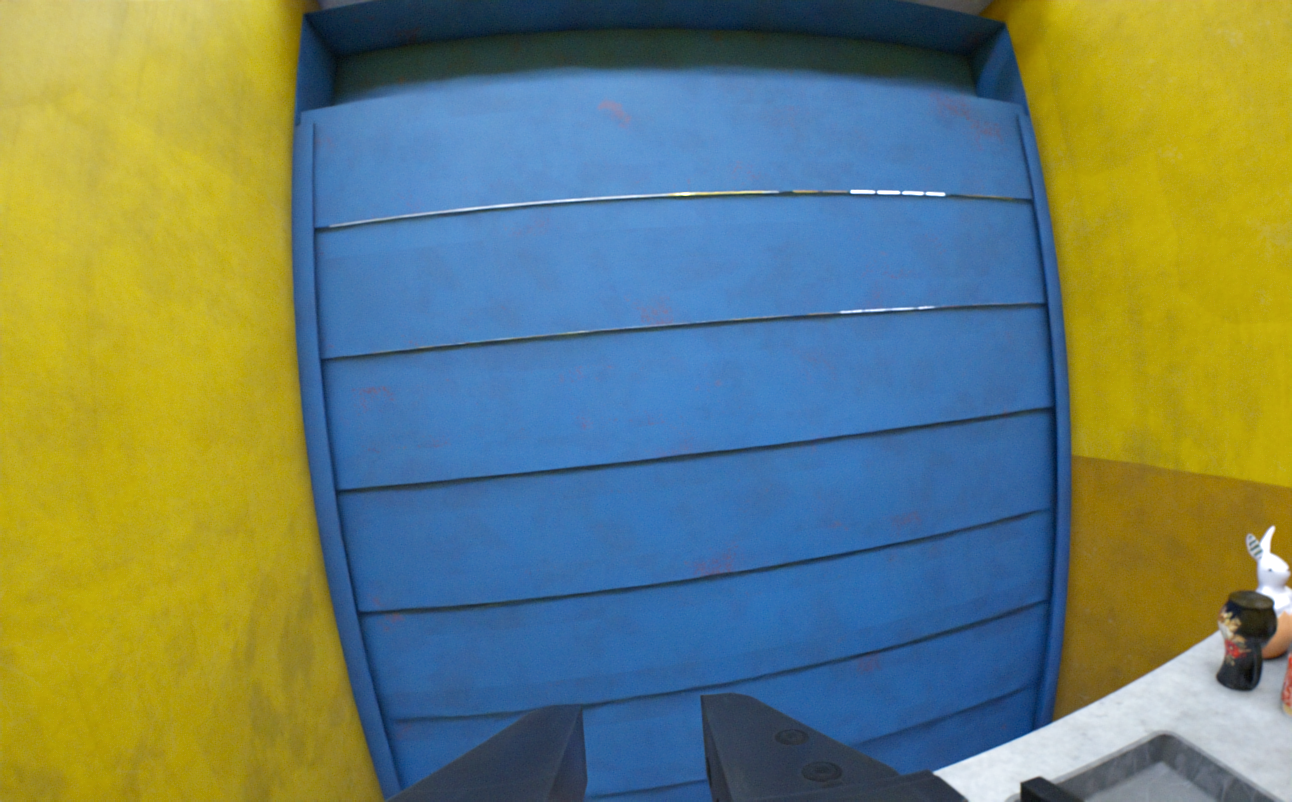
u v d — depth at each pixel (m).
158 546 0.565
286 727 0.762
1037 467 1.264
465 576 1.093
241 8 0.741
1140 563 1.006
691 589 1.162
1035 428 1.260
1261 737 0.379
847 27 1.281
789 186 1.133
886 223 1.173
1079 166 1.083
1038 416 1.260
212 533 0.685
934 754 1.282
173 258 0.637
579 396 1.106
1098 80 0.957
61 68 0.381
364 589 1.066
